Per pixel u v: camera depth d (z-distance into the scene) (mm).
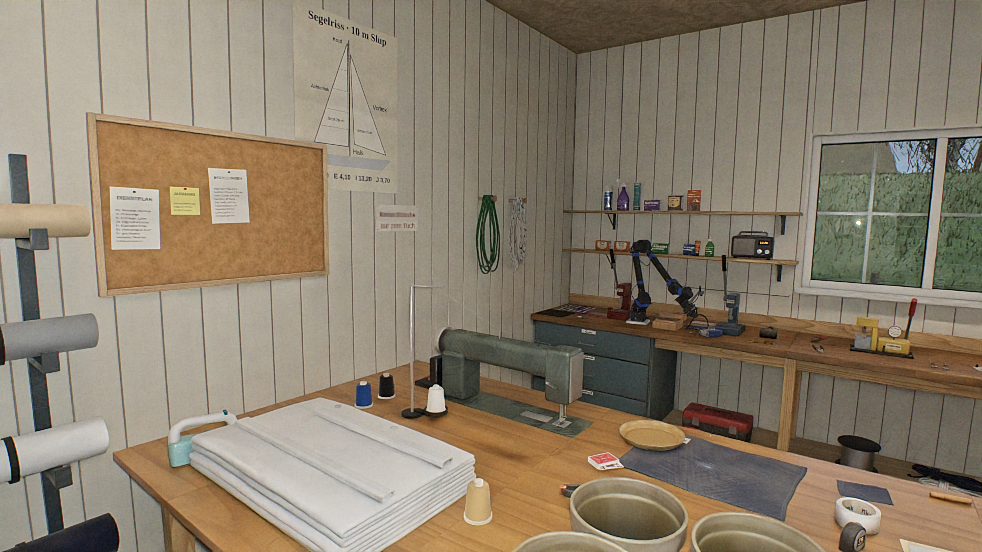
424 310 2905
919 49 2824
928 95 2820
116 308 1675
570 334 3676
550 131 3876
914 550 1228
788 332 3299
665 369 3596
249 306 2057
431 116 2820
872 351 2777
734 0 3030
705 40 3520
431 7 2747
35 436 1417
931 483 2633
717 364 3667
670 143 3732
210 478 1509
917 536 1287
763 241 3289
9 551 1397
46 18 1455
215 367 1963
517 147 3532
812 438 3333
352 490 1275
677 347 3252
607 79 3980
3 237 1326
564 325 3699
